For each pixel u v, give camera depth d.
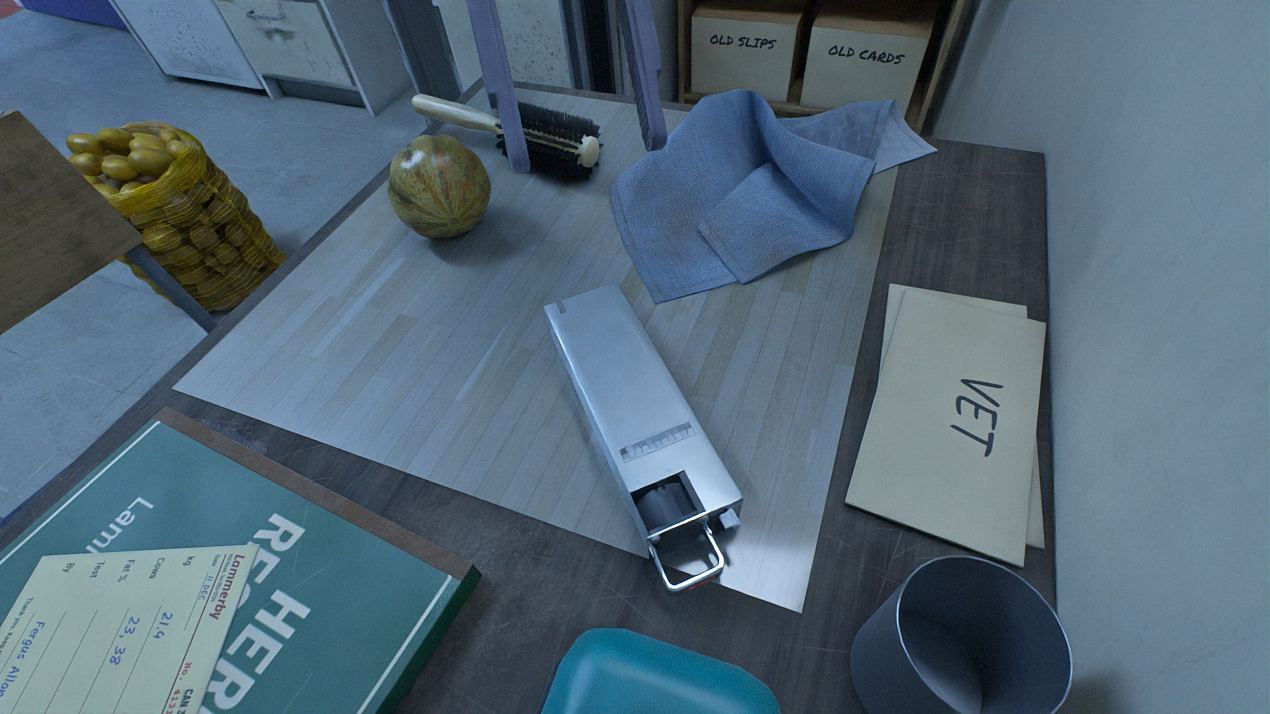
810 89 1.869
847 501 0.392
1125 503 0.315
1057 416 0.425
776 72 1.868
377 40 2.162
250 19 2.071
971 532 0.375
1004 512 0.381
